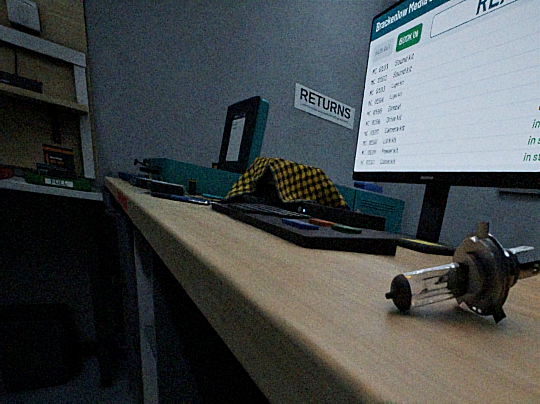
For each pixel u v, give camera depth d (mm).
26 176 1176
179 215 413
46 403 1401
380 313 150
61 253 1601
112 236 1705
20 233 1491
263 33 1836
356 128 2399
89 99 1483
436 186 606
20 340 1377
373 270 263
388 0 2236
